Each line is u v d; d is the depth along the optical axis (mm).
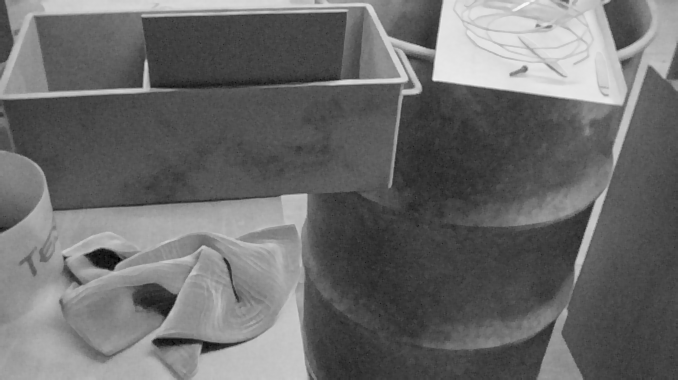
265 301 720
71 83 957
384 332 1365
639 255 1436
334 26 747
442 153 1116
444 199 1164
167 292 695
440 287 1273
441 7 1551
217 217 840
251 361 679
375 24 918
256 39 743
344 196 1276
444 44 1039
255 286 719
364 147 853
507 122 1071
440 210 1174
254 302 720
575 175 1180
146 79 840
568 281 1437
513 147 1098
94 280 684
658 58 3053
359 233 1288
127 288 679
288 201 2163
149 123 787
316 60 774
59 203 829
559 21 1126
